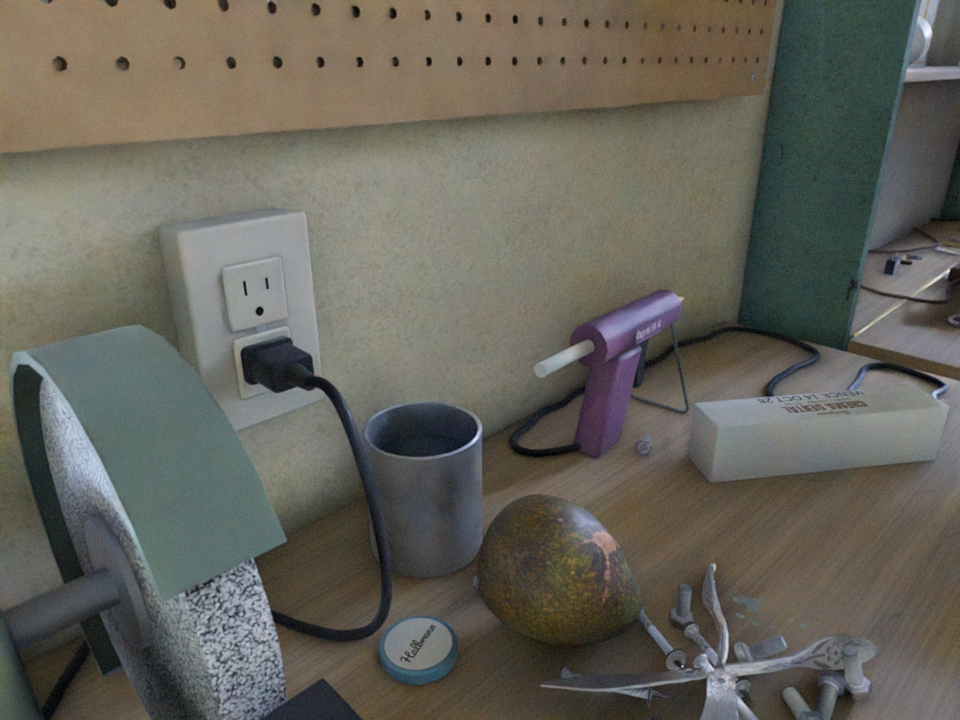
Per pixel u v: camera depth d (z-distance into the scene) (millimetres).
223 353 374
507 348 586
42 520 293
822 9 722
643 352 589
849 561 444
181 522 180
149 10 312
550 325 619
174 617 198
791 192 794
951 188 1382
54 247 331
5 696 174
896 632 389
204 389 204
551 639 347
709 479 526
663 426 609
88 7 296
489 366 576
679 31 595
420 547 422
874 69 703
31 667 369
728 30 648
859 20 701
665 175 682
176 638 203
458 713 342
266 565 443
